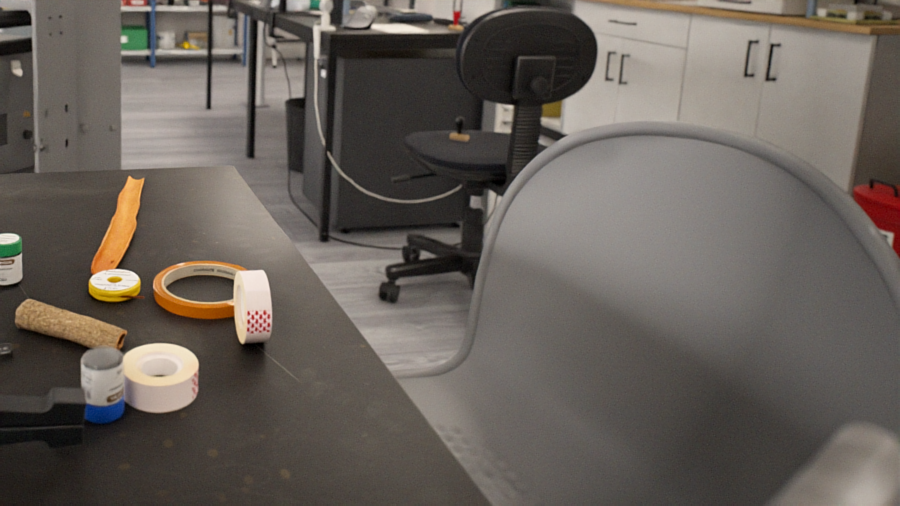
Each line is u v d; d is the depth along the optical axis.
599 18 3.787
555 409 0.887
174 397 0.509
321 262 2.565
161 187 0.968
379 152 2.766
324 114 2.672
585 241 0.903
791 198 0.707
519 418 0.913
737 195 0.759
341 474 0.452
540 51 1.967
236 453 0.469
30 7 1.778
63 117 1.830
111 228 0.780
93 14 1.824
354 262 2.569
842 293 0.644
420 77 2.744
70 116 1.849
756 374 0.697
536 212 0.965
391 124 2.755
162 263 0.742
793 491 0.190
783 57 2.826
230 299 0.670
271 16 3.289
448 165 2.106
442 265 2.300
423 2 6.519
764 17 2.878
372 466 0.459
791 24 2.772
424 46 2.675
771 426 0.673
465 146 2.235
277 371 0.559
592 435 0.839
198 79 5.876
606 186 0.894
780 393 0.673
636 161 0.867
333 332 0.616
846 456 0.202
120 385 0.498
